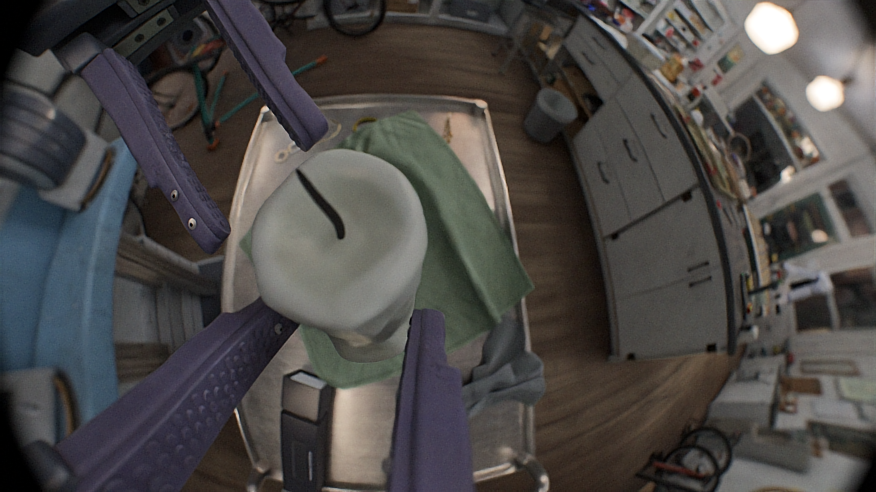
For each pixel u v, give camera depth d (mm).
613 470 1014
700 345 643
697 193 701
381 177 64
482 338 365
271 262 50
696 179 695
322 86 1387
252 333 57
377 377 316
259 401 258
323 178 62
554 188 1505
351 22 1694
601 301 1353
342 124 420
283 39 1504
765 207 1808
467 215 416
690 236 760
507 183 1431
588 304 1326
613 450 1070
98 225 94
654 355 921
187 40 57
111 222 118
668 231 890
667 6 1153
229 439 658
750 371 1284
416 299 360
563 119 1345
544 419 1081
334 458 259
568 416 1106
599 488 951
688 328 732
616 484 970
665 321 880
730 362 1680
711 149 733
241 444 677
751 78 1344
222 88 1221
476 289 357
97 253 91
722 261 573
